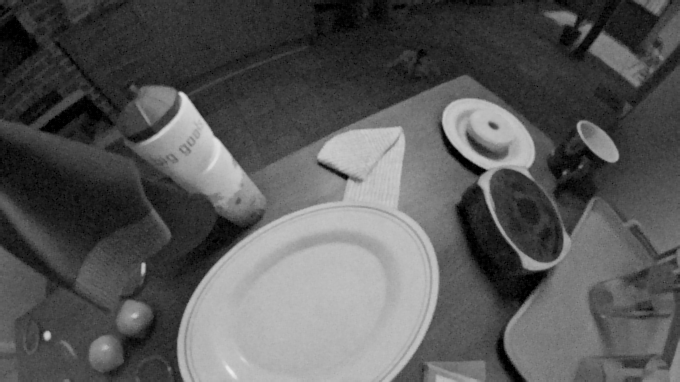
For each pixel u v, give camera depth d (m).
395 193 0.312
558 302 0.221
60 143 0.065
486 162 0.322
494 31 2.339
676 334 0.153
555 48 2.254
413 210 0.303
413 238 0.255
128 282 0.250
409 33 2.156
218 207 0.229
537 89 1.678
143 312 0.206
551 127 1.419
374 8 2.428
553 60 2.041
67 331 0.201
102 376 0.179
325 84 1.654
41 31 0.640
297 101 1.555
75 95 1.027
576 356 0.182
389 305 0.231
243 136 1.392
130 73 1.218
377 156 0.338
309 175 0.336
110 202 0.090
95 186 0.081
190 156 0.159
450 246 0.275
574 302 0.218
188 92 1.669
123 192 0.094
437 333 0.222
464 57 1.904
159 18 1.091
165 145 0.137
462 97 0.431
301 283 0.252
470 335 0.218
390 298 0.235
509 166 0.256
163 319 0.229
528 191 0.234
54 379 0.159
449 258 0.267
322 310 0.237
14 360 0.547
